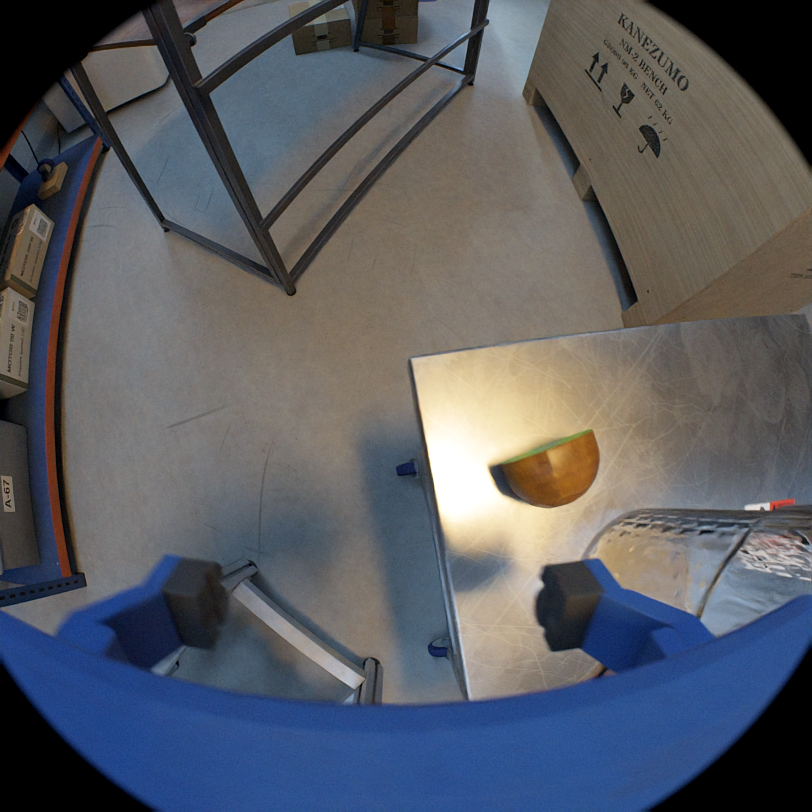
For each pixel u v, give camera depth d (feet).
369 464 3.052
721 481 0.844
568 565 0.307
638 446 0.856
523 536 0.821
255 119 3.635
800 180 1.049
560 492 0.681
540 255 3.372
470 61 3.407
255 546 2.929
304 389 3.136
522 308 3.281
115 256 3.331
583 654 0.773
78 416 3.056
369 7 3.234
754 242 1.573
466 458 0.846
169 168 3.520
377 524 2.980
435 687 2.760
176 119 3.674
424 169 3.508
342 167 3.499
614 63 2.084
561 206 3.478
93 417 3.059
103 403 3.082
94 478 2.968
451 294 3.286
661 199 2.306
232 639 2.788
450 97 3.514
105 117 1.654
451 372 0.876
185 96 1.214
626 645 0.242
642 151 2.296
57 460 2.979
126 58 2.905
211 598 0.290
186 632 0.263
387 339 3.212
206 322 3.216
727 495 0.838
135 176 2.397
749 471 0.849
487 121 3.659
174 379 3.130
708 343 0.906
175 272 3.295
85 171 3.194
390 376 3.164
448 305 3.269
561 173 3.556
